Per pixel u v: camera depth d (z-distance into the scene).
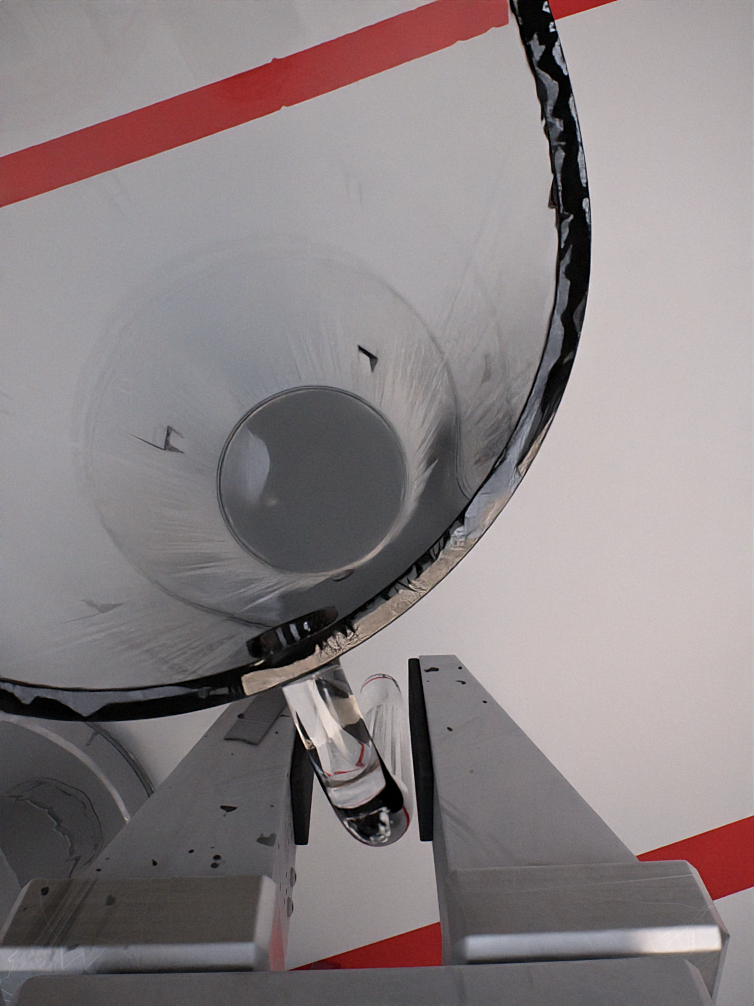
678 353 0.332
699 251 0.338
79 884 0.086
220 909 0.083
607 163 0.346
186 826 0.099
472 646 0.318
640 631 0.316
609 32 0.355
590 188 0.344
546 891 0.084
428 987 0.068
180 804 0.104
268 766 0.111
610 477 0.325
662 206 0.342
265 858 0.094
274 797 0.105
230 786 0.107
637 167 0.345
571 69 0.353
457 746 0.115
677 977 0.068
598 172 0.345
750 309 0.333
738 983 0.294
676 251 0.338
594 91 0.351
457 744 0.116
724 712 0.309
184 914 0.082
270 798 0.105
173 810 0.102
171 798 0.105
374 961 0.302
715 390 0.328
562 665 0.315
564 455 0.328
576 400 0.331
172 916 0.082
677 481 0.324
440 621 0.320
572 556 0.321
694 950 0.079
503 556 0.323
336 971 0.070
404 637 0.320
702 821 0.304
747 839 0.302
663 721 0.310
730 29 0.353
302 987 0.068
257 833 0.098
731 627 0.314
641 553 0.320
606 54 0.354
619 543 0.321
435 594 0.322
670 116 0.348
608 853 0.093
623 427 0.328
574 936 0.079
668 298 0.335
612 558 0.320
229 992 0.068
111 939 0.079
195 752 0.115
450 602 0.321
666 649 0.314
